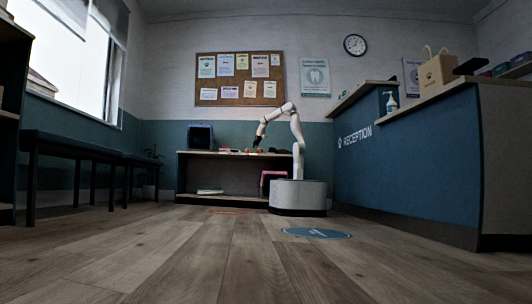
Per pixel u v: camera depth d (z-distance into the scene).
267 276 0.724
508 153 0.742
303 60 3.082
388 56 2.719
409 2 2.464
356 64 2.861
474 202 0.814
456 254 0.786
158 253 0.958
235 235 1.334
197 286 0.655
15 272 0.648
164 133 3.628
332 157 2.925
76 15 2.117
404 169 1.419
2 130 1.265
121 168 3.249
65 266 0.744
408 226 1.319
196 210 2.440
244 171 3.245
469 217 0.836
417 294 0.502
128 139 3.408
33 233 1.109
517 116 0.728
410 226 1.297
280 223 1.767
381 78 2.748
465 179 0.878
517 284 0.443
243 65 3.324
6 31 1.170
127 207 2.392
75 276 0.674
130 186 3.166
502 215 0.739
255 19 3.311
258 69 3.260
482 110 0.794
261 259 0.900
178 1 3.385
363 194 2.043
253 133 3.257
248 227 1.587
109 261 0.829
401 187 1.445
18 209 1.725
